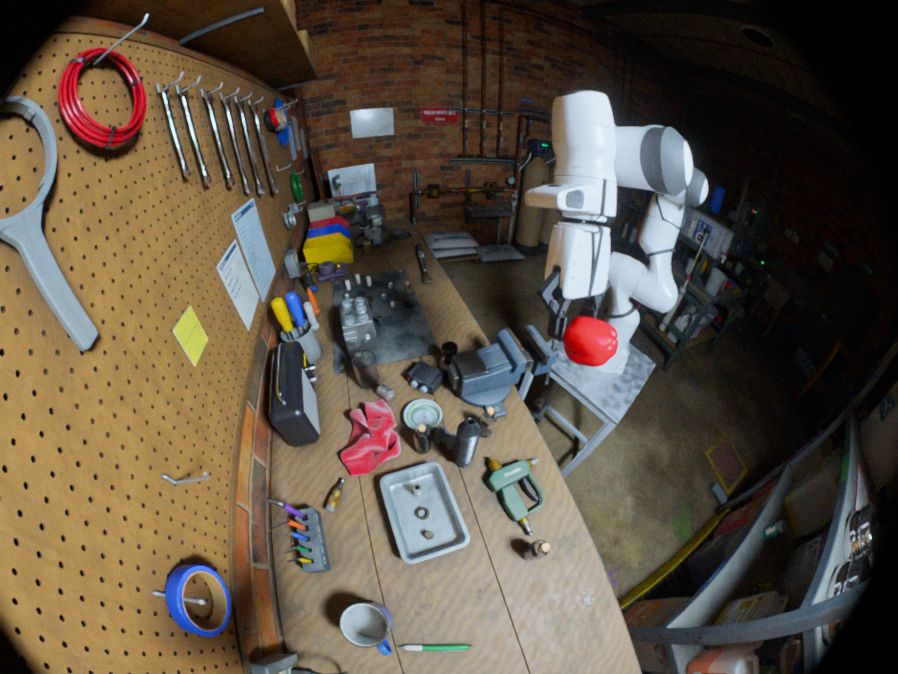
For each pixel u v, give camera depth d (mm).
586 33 1356
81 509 103
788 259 1601
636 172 250
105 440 164
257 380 687
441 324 983
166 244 307
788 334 1805
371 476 624
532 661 319
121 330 214
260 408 670
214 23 162
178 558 212
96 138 90
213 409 413
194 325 387
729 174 2146
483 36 1520
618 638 309
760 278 1682
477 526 537
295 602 415
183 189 335
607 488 1357
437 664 336
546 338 2235
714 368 1914
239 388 531
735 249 1698
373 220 1651
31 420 71
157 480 232
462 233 3018
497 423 710
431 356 880
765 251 2015
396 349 900
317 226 1542
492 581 452
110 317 194
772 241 1822
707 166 2519
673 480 1300
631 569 1002
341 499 584
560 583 429
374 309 1049
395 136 2288
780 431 1266
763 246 1969
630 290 658
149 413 250
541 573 451
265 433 664
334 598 431
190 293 382
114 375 196
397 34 1436
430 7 1217
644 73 1644
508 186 2940
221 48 283
